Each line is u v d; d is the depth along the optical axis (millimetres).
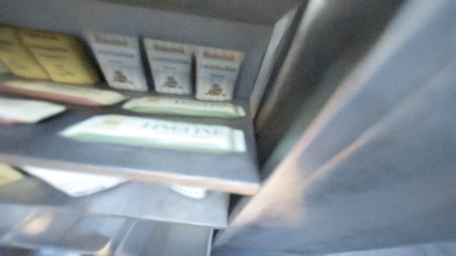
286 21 343
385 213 265
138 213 376
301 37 280
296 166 139
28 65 389
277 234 474
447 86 95
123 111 315
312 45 228
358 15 145
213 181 184
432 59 67
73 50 369
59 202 376
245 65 460
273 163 162
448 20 57
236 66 373
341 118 95
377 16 72
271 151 303
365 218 294
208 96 419
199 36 412
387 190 202
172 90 437
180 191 404
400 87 77
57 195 390
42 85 325
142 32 416
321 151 120
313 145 116
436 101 102
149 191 433
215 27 394
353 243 485
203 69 368
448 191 191
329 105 92
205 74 375
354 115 92
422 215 259
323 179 193
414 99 101
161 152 216
